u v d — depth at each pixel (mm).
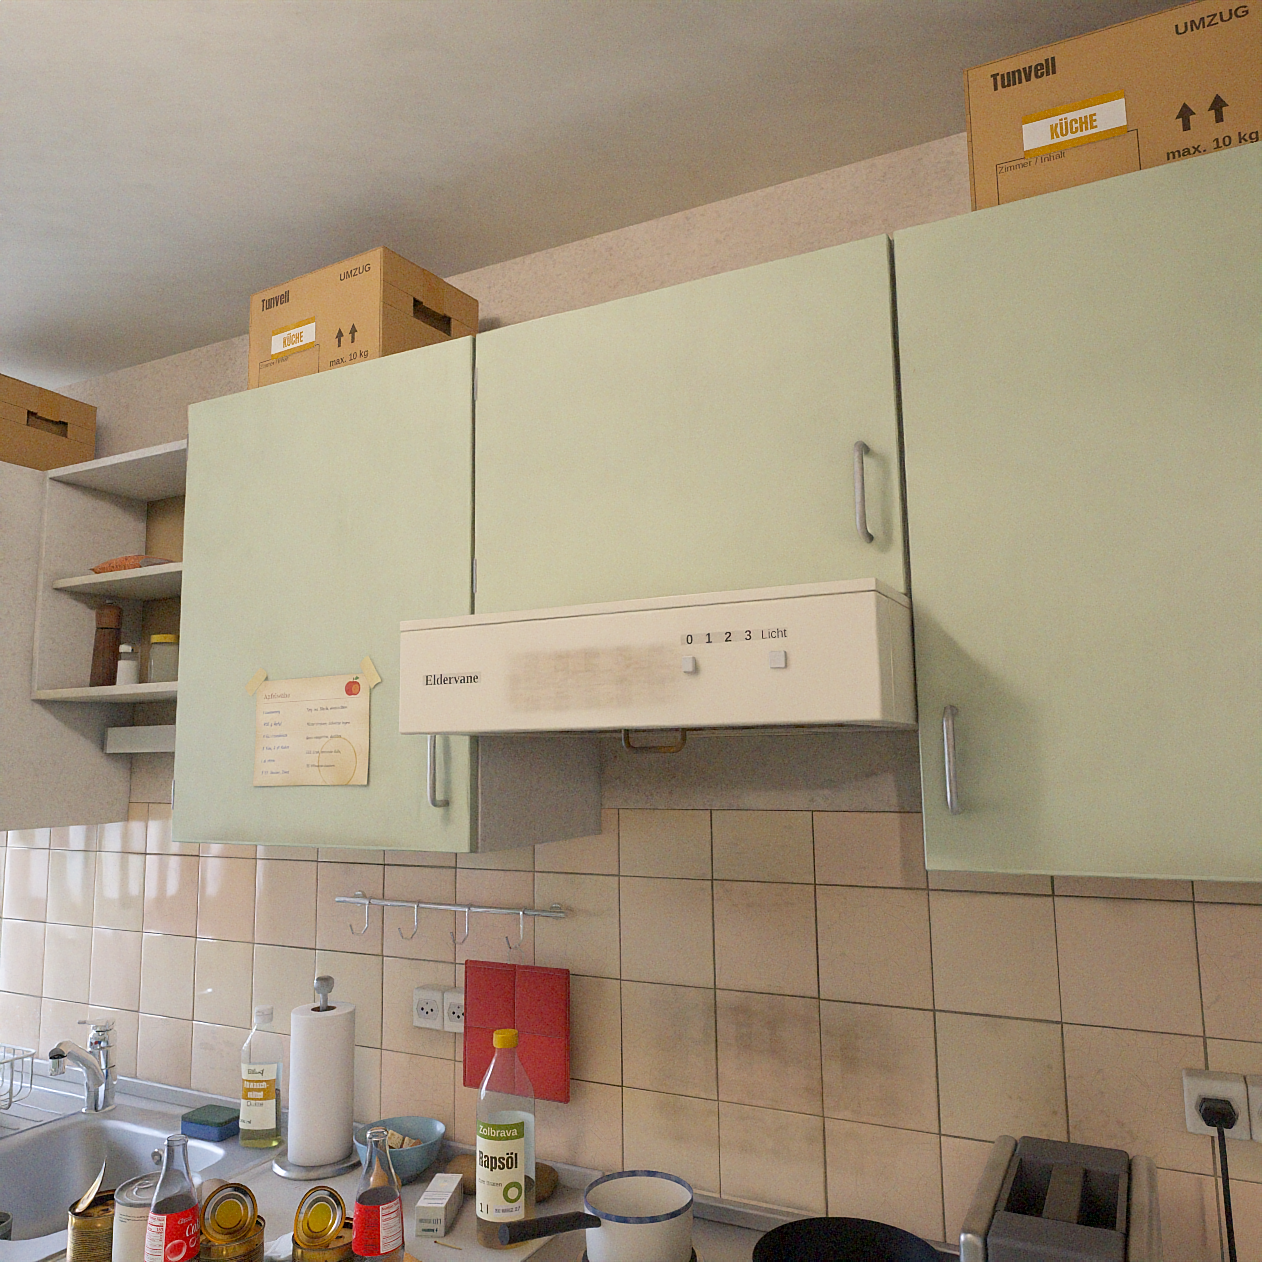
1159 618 926
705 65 1261
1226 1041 1150
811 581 1082
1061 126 1071
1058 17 1187
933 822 998
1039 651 970
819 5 1162
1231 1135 1105
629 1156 1468
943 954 1299
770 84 1299
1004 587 991
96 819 1980
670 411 1182
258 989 1831
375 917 1726
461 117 1356
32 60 1232
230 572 1493
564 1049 1472
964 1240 946
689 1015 1448
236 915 1875
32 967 2128
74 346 2083
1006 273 1021
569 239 1682
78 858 2097
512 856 1613
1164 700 917
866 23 1192
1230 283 928
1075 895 1238
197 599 1520
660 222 1617
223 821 1446
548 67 1260
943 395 1038
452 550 1308
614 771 1551
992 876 1282
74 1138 1792
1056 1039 1229
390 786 1314
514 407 1286
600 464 1219
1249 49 1000
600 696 1026
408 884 1701
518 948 1531
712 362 1164
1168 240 955
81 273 1772
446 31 1195
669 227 1608
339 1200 1187
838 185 1483
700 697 975
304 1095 1574
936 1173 1276
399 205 1570
